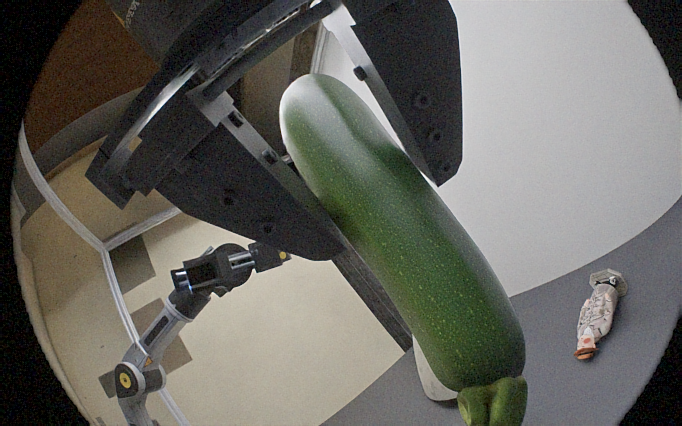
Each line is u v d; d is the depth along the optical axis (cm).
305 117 12.0
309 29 93.3
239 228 9.2
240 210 8.8
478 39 43.4
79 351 56.8
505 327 6.4
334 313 102.1
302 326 96.0
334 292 106.7
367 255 9.8
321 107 11.9
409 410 48.0
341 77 79.9
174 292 34.9
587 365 22.3
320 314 100.4
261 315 93.9
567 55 31.8
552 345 33.3
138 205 99.7
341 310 103.5
